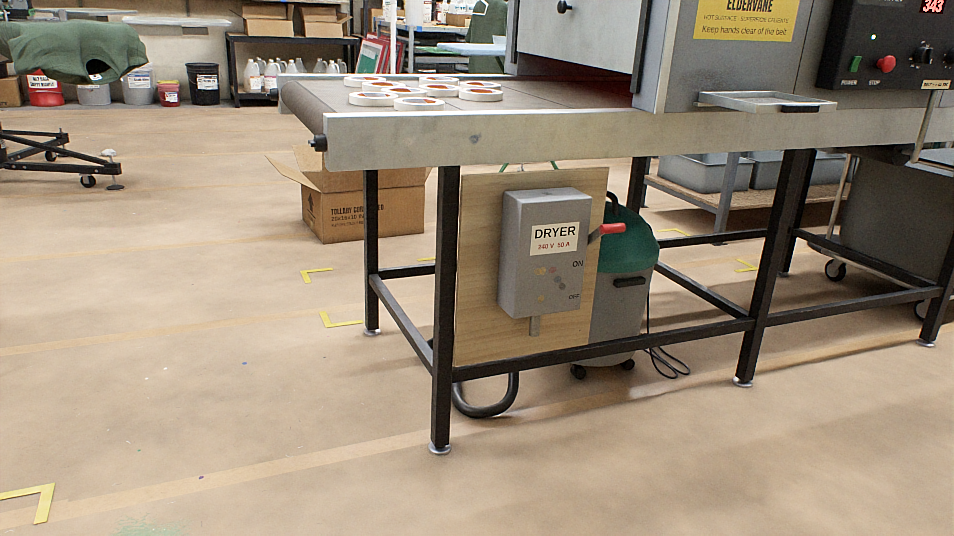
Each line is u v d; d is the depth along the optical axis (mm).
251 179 4154
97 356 2131
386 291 2139
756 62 1644
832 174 3885
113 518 1496
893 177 2701
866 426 1975
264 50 6975
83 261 2834
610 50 1700
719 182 3578
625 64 1649
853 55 1678
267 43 6962
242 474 1650
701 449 1834
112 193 3746
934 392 2174
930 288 2375
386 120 1386
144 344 2215
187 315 2422
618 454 1796
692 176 3612
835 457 1829
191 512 1524
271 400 1951
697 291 2299
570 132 1564
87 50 2784
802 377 2223
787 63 1683
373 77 1929
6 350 2137
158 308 2462
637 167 2528
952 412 2068
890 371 2289
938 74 1820
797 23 1650
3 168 4113
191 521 1499
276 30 6399
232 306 2507
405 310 2547
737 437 1893
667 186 3726
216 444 1753
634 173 2547
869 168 2793
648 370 2217
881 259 2795
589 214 1538
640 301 2059
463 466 1719
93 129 5288
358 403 1958
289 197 3838
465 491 1633
